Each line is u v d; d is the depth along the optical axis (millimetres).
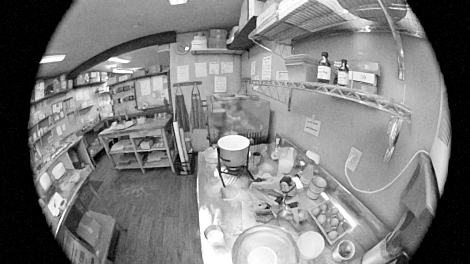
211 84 2163
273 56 1104
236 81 2260
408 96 153
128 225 916
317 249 299
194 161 2395
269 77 1251
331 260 238
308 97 772
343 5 190
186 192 1652
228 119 1100
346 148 518
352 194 432
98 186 1251
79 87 1270
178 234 1033
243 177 765
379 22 139
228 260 314
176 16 1061
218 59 2016
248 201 573
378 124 327
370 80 290
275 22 515
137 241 779
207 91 2193
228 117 1093
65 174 342
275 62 1093
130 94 1808
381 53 223
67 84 738
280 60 1008
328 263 232
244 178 756
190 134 2411
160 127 1654
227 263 302
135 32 1084
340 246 267
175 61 1821
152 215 1179
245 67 1949
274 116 1265
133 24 855
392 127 151
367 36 253
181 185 1771
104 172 1632
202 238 394
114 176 1628
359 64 322
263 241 375
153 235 931
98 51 964
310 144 802
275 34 692
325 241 331
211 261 304
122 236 739
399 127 217
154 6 691
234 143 809
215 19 1334
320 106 680
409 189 122
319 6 266
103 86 2361
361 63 311
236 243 322
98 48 878
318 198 565
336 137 583
